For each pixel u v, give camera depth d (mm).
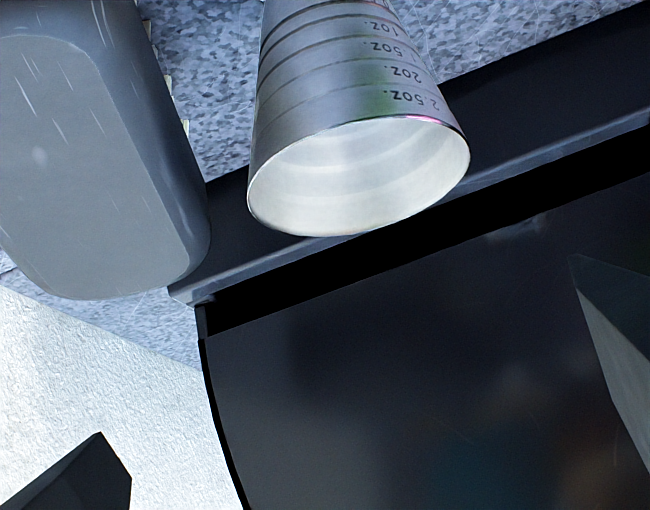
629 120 333
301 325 380
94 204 268
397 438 352
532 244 351
